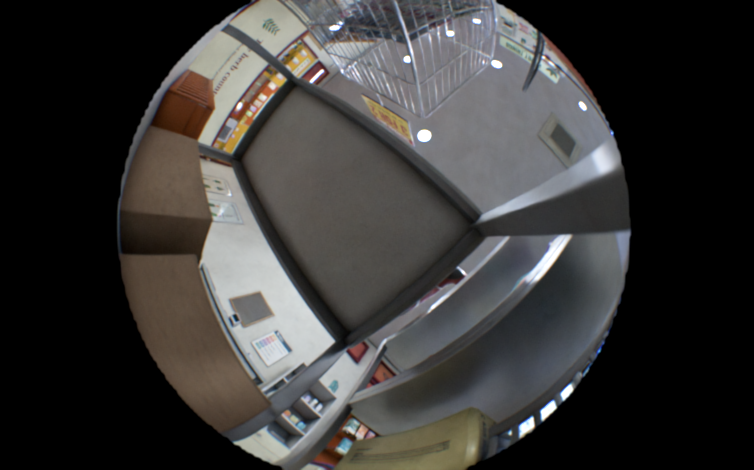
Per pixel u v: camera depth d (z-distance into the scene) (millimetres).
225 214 2397
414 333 617
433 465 76
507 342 237
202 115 240
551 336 203
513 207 180
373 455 152
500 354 239
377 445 183
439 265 413
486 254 2358
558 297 209
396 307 440
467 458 60
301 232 620
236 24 469
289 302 2292
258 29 712
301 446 736
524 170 2182
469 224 448
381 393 306
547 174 2031
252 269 2184
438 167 2642
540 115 2013
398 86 2911
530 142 2127
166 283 93
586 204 59
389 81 2977
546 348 202
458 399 252
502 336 242
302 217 621
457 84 2542
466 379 254
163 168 133
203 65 618
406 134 804
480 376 245
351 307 545
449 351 288
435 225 477
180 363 58
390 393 300
